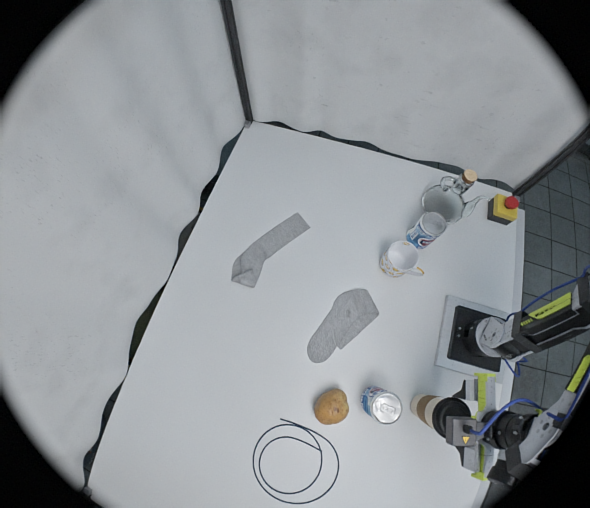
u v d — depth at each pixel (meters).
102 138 0.460
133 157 0.544
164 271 0.760
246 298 0.765
